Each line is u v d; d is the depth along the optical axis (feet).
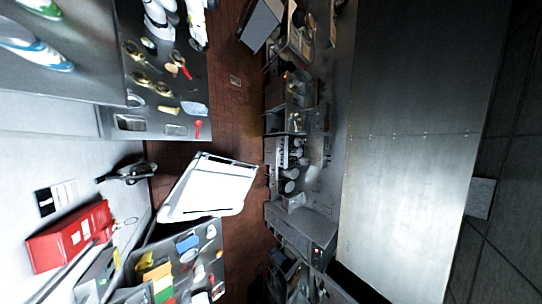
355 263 3.305
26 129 1.234
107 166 2.410
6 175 1.072
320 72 7.225
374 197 2.858
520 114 2.508
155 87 2.925
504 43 3.093
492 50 1.666
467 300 3.182
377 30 2.608
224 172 3.842
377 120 2.714
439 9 1.978
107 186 2.360
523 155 2.342
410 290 2.479
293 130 7.202
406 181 2.416
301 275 9.895
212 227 4.058
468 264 3.337
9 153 1.102
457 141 1.930
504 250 2.458
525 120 2.397
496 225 2.696
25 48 0.822
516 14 2.901
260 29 6.168
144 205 4.101
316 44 7.307
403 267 2.539
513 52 2.844
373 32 2.664
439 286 2.176
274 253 10.702
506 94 2.880
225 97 6.840
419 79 2.195
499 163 2.820
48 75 1.029
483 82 1.731
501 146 2.826
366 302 13.744
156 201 5.175
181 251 3.385
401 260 2.557
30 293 1.159
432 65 2.071
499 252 2.541
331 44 6.245
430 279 2.255
